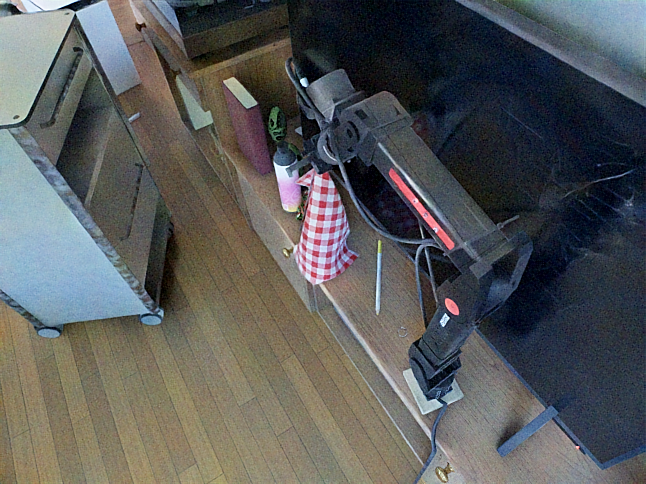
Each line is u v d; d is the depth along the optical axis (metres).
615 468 0.772
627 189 0.456
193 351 1.493
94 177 1.158
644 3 0.589
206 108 1.287
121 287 1.351
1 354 1.517
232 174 1.508
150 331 1.544
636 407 0.585
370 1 0.683
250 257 1.715
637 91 0.405
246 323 1.546
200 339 1.518
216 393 1.404
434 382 0.796
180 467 1.280
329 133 0.636
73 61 1.122
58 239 1.149
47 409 1.398
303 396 1.386
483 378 0.875
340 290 1.010
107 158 1.248
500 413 0.835
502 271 0.547
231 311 1.577
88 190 1.119
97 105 1.320
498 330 0.795
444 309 0.574
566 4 0.679
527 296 0.678
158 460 1.294
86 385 1.439
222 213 1.857
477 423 0.826
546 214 0.568
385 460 1.267
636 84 0.410
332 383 1.407
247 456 1.290
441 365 0.739
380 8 0.669
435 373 0.747
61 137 1.022
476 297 0.496
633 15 0.607
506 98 0.538
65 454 1.315
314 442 1.305
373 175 0.946
